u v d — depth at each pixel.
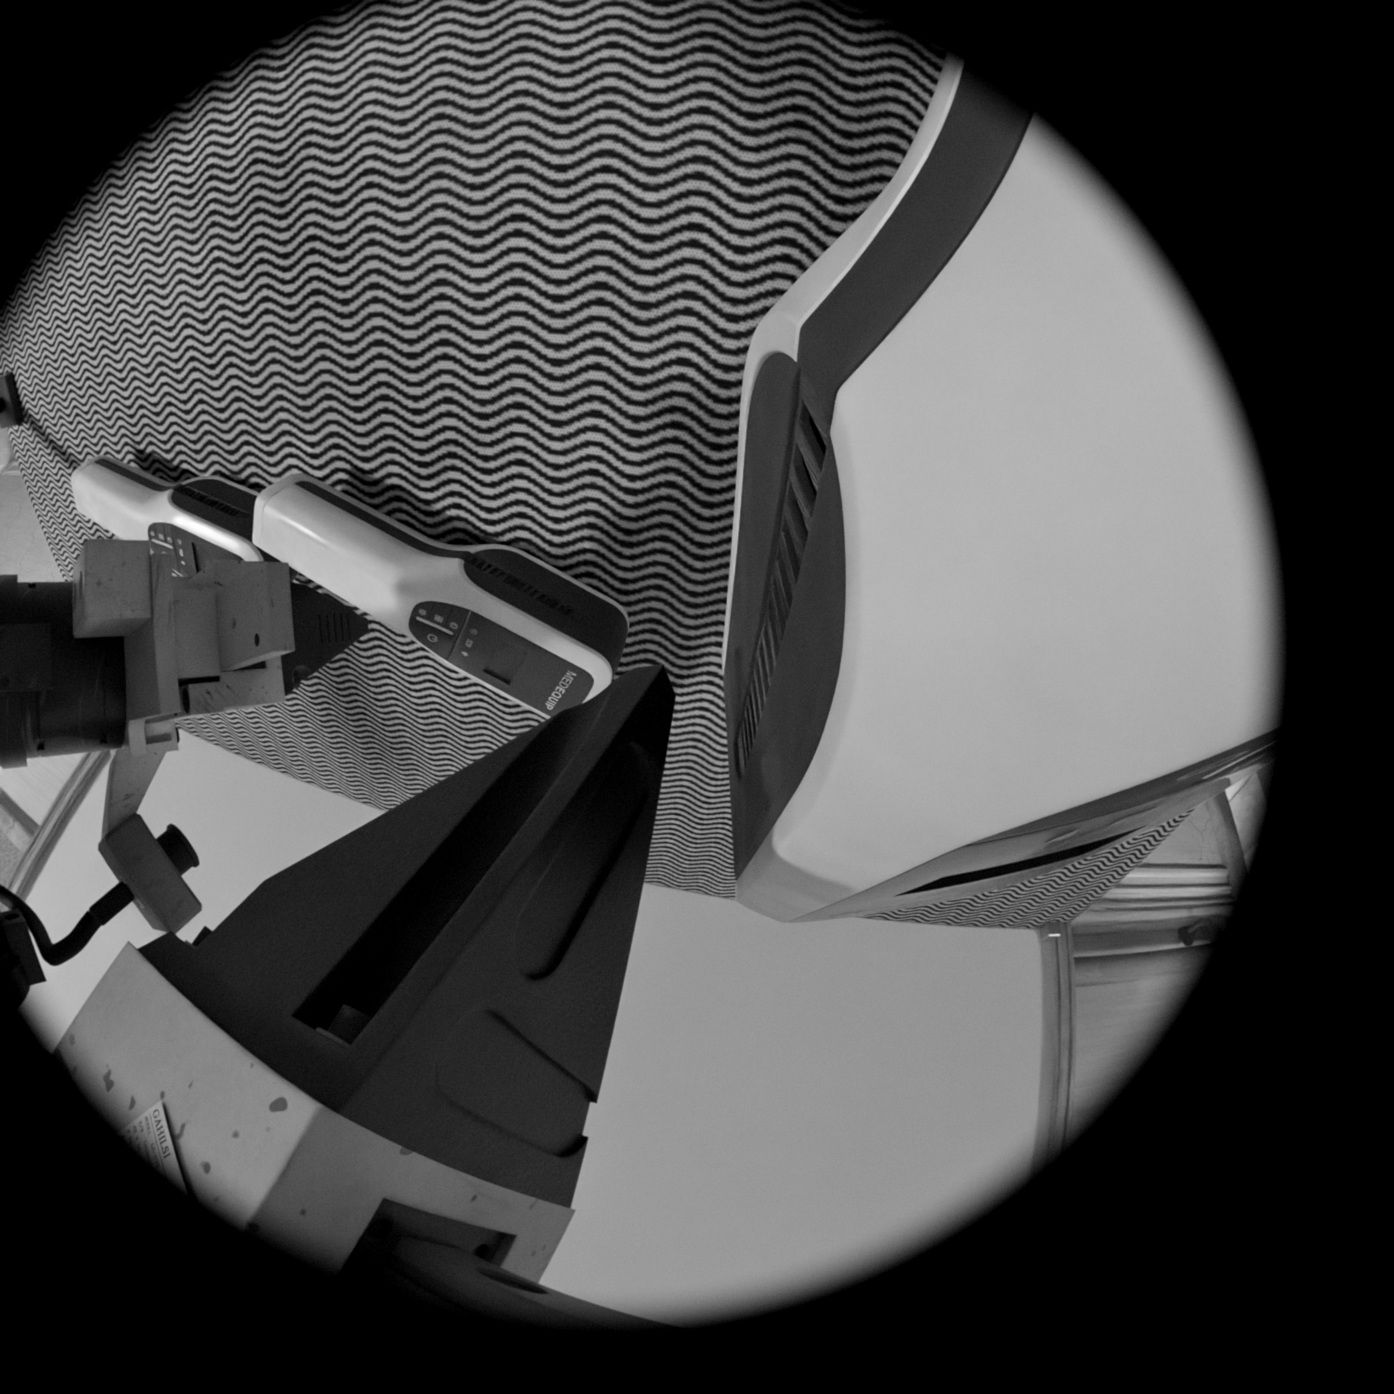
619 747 0.065
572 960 0.053
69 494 0.426
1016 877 0.070
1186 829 0.685
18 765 0.120
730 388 0.259
